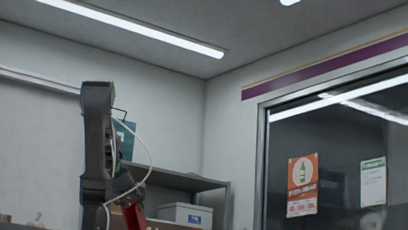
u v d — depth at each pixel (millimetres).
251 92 6100
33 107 3130
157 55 6147
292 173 5583
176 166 6277
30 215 3024
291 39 5695
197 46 5847
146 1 5193
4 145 3017
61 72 5802
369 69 5147
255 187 5828
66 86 3201
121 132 5625
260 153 5870
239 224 5864
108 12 5369
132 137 5679
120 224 3394
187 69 6420
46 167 3105
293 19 5352
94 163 2071
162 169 5617
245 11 5270
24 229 1898
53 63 5774
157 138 6219
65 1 5204
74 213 3144
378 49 5100
